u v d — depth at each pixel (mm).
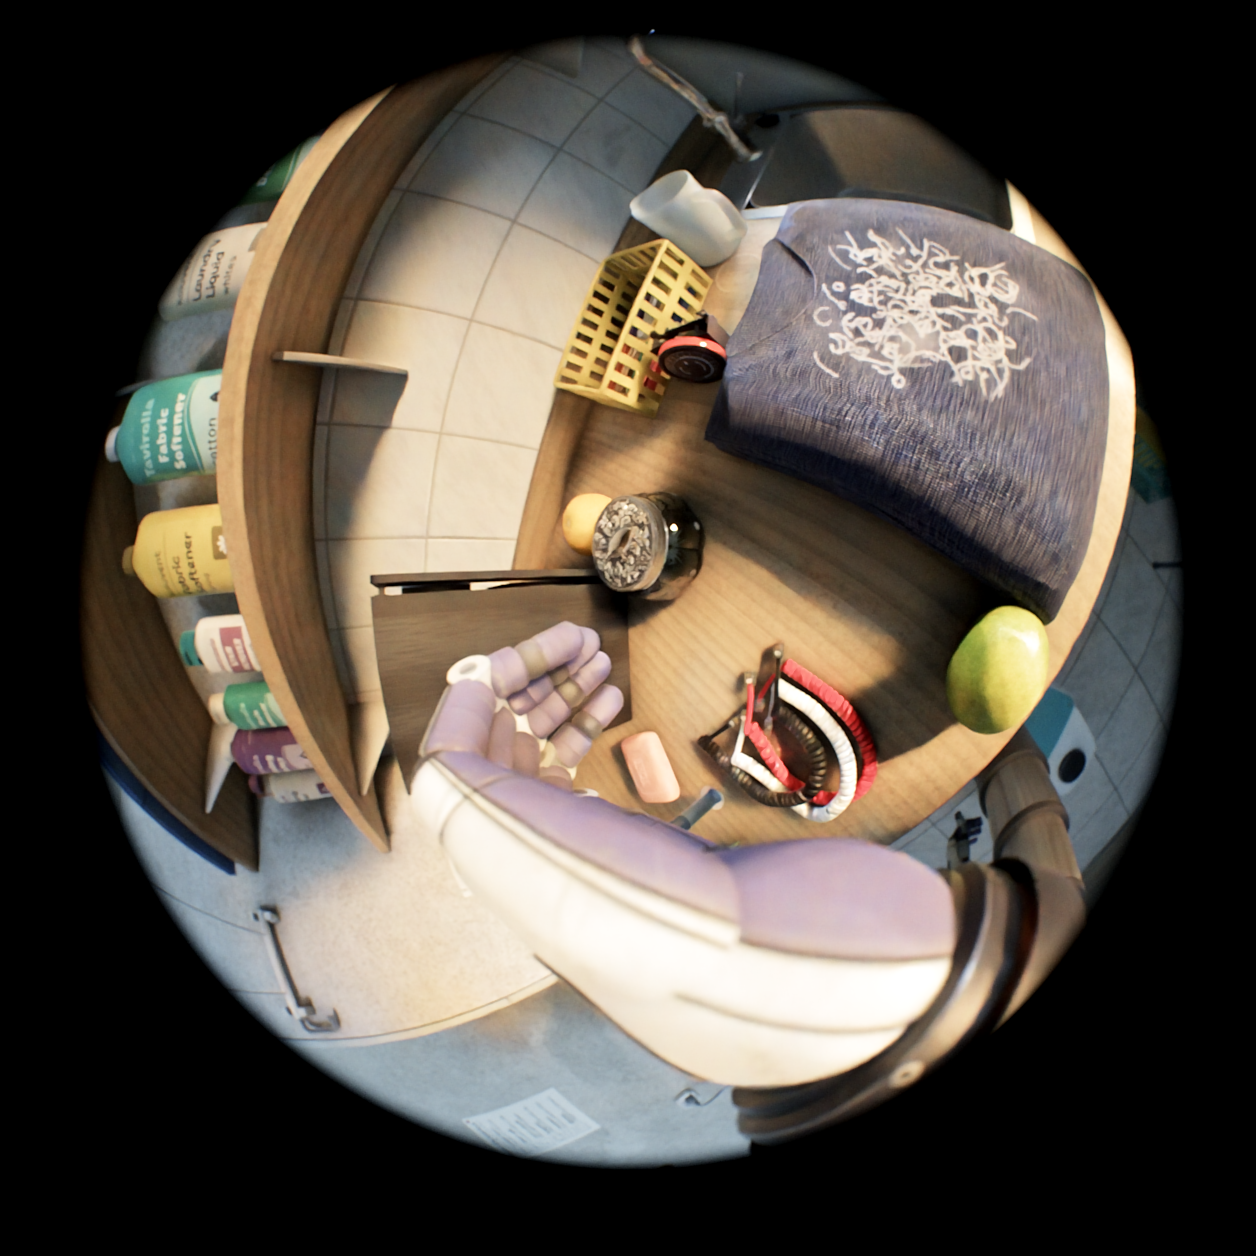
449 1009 176
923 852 619
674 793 333
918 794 159
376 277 159
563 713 121
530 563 529
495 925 356
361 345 202
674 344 228
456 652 254
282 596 170
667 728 360
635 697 398
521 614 299
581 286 307
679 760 348
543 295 291
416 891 344
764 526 261
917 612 171
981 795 277
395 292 187
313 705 222
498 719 91
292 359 92
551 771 112
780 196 183
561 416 410
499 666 86
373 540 343
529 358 340
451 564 446
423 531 388
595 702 133
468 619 262
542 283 279
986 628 105
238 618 170
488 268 230
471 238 190
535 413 395
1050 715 284
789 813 245
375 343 212
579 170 170
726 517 288
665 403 328
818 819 206
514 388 355
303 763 262
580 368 380
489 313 271
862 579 202
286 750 244
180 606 135
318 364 140
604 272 282
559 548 512
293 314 77
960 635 146
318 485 254
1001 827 173
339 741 298
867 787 186
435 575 241
